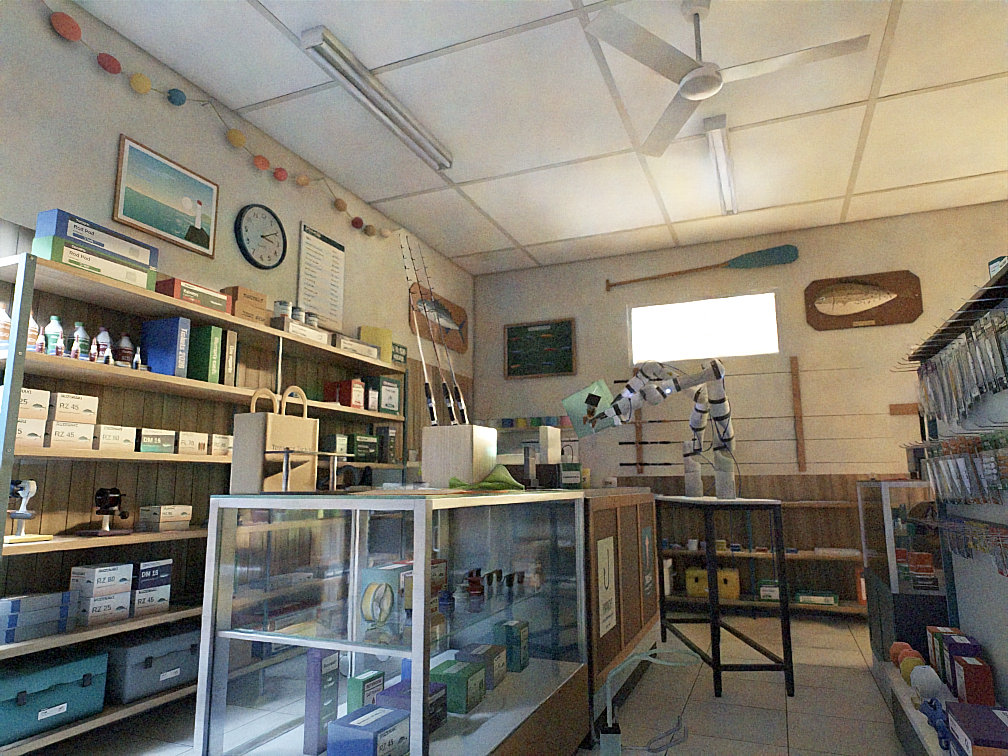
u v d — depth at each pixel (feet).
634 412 17.440
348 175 13.515
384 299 15.206
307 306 12.546
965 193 14.521
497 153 12.649
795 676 10.367
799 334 16.128
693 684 9.997
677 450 16.857
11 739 6.587
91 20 8.842
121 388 8.882
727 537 16.076
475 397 19.360
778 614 15.241
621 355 17.813
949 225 15.211
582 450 17.843
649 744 5.580
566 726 6.773
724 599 15.039
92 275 7.576
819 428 15.641
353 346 12.484
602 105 11.061
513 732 5.522
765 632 13.421
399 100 10.885
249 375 11.088
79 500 8.244
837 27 9.195
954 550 7.506
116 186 8.980
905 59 9.900
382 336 13.882
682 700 9.255
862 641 12.616
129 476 8.904
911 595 8.392
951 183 14.030
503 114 11.314
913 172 13.521
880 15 8.963
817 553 14.503
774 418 16.064
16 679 6.666
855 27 9.197
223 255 10.734
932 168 13.353
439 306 17.592
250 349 11.150
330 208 13.516
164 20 8.982
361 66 9.888
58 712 7.024
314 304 12.746
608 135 12.016
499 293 19.566
